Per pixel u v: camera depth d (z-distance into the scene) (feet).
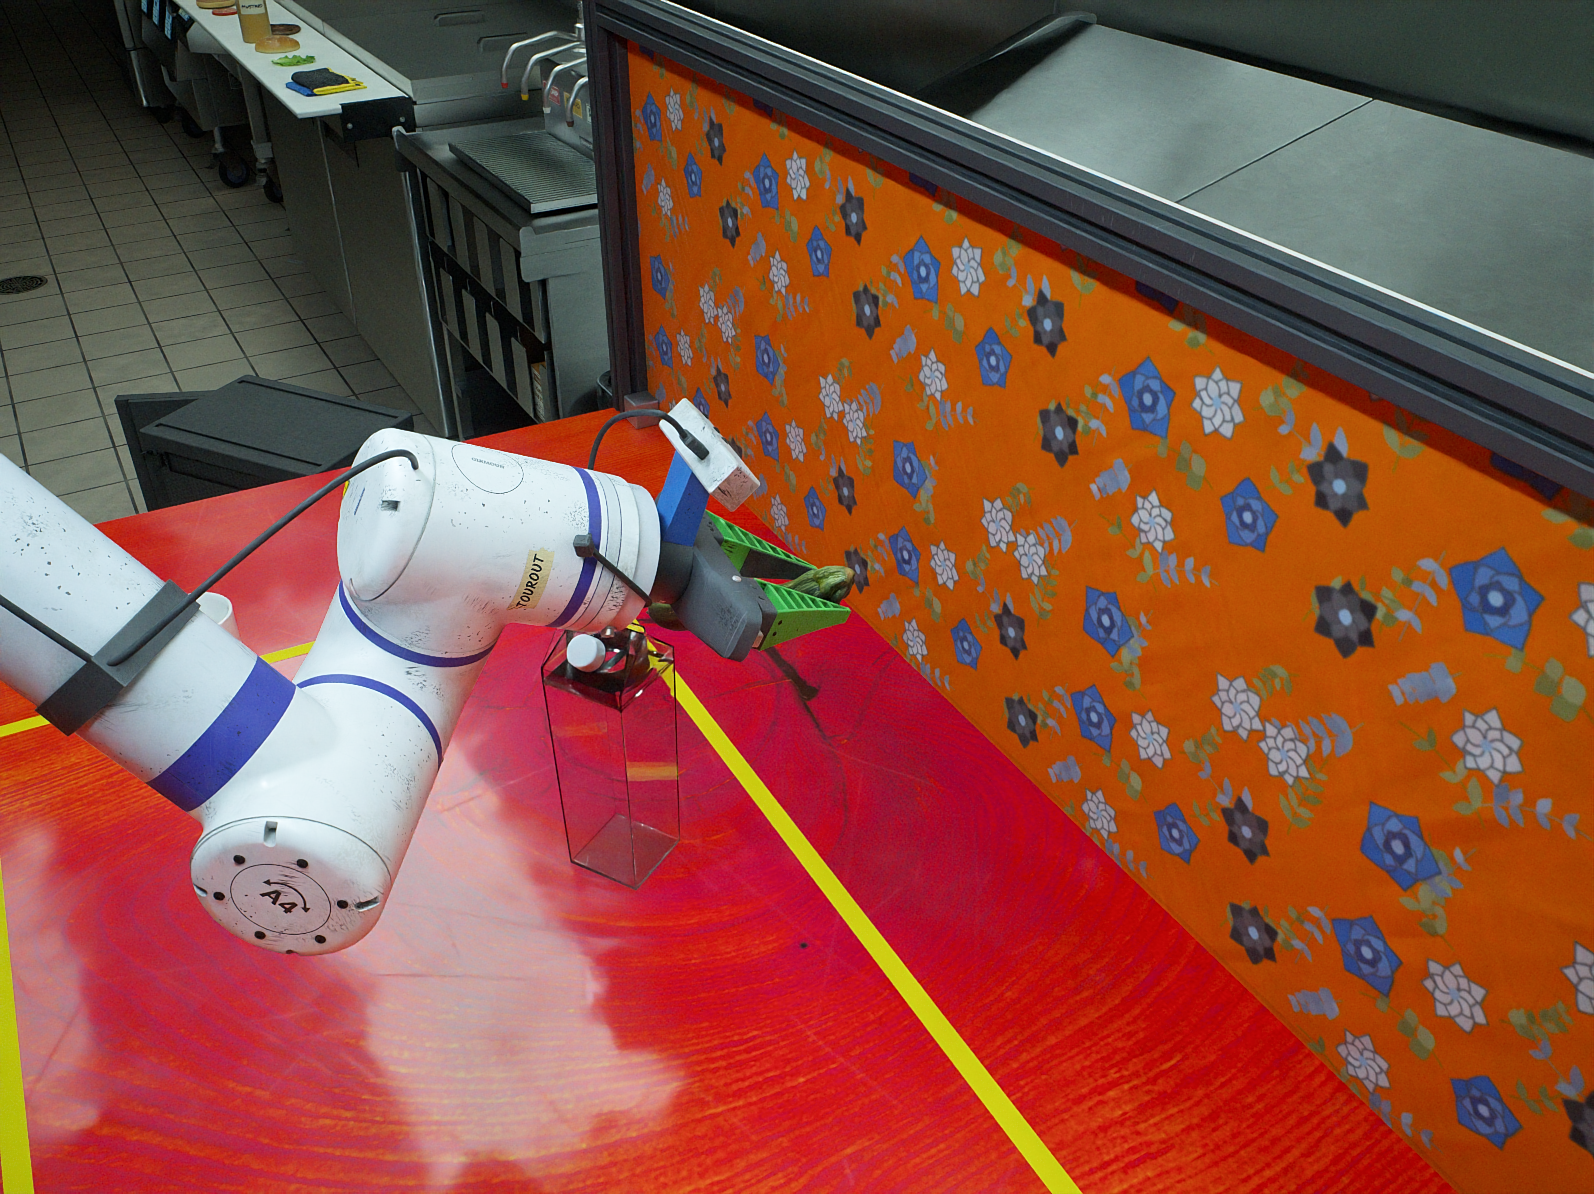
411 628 2.506
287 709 2.284
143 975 3.435
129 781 4.052
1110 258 2.952
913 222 3.834
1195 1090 3.178
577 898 3.675
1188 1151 3.043
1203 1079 3.204
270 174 16.237
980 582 4.042
